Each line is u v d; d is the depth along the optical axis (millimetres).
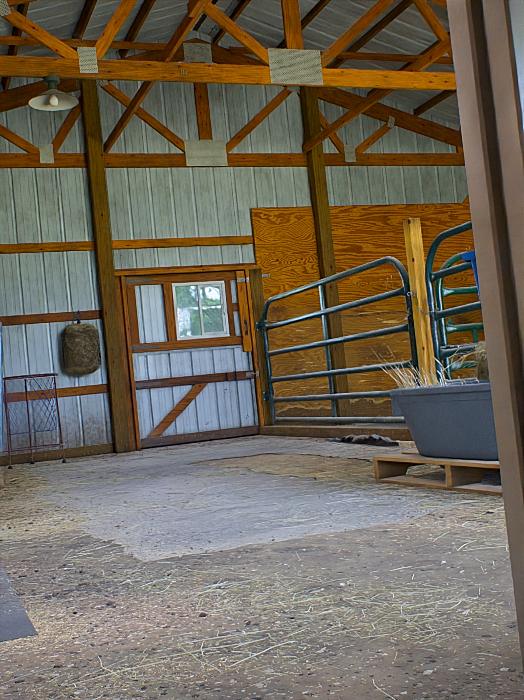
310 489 4062
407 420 3850
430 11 7485
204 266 9121
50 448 8471
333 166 9790
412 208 10037
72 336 8327
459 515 2939
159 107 9128
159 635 1829
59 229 8665
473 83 401
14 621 2074
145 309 8800
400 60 8914
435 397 3559
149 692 1484
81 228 8743
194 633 1817
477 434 3381
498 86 386
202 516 3536
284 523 3145
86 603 2184
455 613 1768
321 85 7066
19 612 2162
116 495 4685
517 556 397
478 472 3563
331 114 9833
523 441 392
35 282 8546
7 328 8420
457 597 1891
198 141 9207
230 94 9425
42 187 8641
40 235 8612
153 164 9015
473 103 402
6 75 6194
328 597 2007
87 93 8688
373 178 9963
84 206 8789
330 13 8533
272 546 2718
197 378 8893
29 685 1586
